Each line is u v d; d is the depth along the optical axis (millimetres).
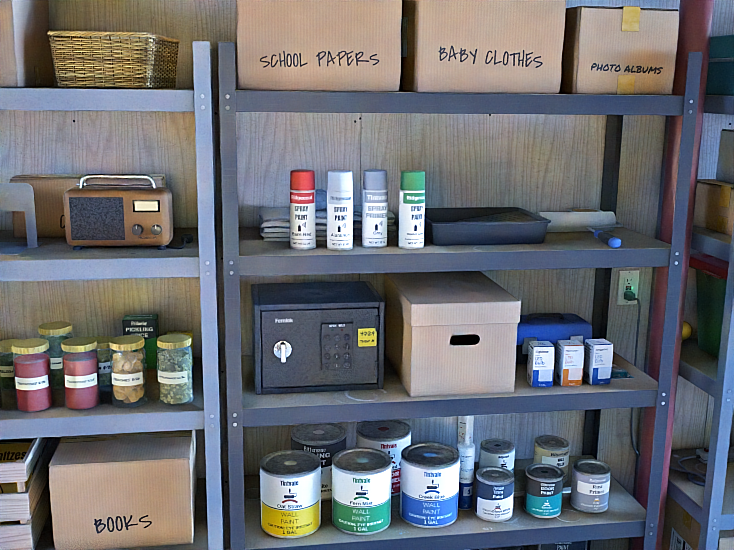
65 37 2116
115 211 2134
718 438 2448
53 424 2131
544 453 2675
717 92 2514
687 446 2978
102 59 2012
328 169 2564
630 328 2842
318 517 2398
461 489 2509
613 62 2205
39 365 2146
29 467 2241
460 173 2633
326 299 2314
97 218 2133
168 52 2218
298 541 2336
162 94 2001
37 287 2502
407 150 2590
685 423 2956
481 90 2158
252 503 2543
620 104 2187
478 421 2827
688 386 2926
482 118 2606
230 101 2026
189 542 2315
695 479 2738
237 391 2186
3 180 2422
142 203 2136
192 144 2485
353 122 2546
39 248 2180
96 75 2028
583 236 2461
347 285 2478
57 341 2317
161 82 2191
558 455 2667
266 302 2274
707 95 2473
